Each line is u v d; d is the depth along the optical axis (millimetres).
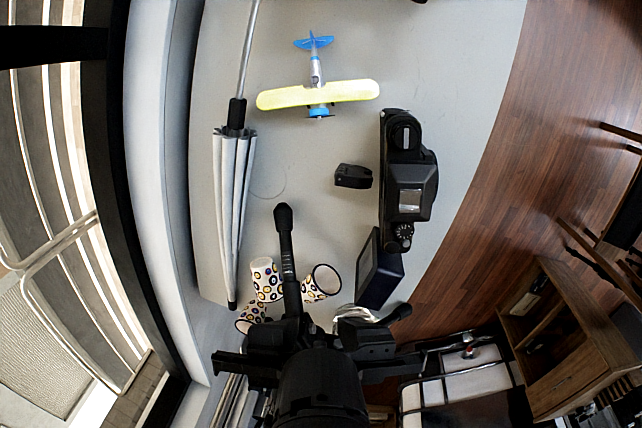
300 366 139
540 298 1178
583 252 1073
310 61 243
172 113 287
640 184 548
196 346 519
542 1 597
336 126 287
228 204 306
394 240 250
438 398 1112
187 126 332
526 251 1125
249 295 438
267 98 247
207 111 295
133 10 199
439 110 261
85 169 1278
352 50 245
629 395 380
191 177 342
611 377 431
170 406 531
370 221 336
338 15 229
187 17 236
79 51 161
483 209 1058
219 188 298
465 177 291
